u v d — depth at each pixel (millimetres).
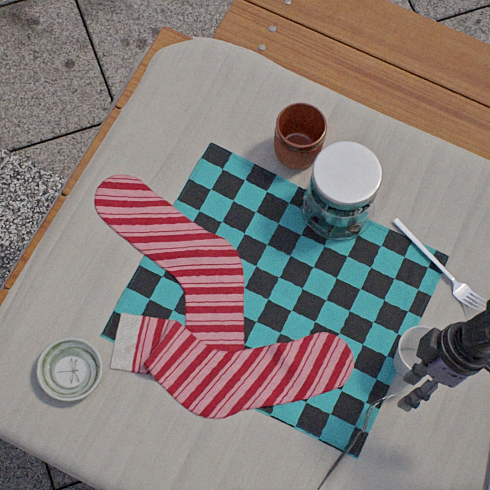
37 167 2501
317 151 1682
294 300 1655
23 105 2635
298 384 1603
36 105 2635
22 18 2724
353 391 1605
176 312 1643
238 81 1787
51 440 1563
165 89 1778
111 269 1666
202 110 1770
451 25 2749
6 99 2639
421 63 2156
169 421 1582
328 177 1583
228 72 1793
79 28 2718
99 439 1567
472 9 2772
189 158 1738
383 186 1728
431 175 1730
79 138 2606
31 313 1632
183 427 1579
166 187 1719
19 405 1581
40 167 2502
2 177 2490
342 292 1662
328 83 2134
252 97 1778
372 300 1658
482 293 1668
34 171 2498
